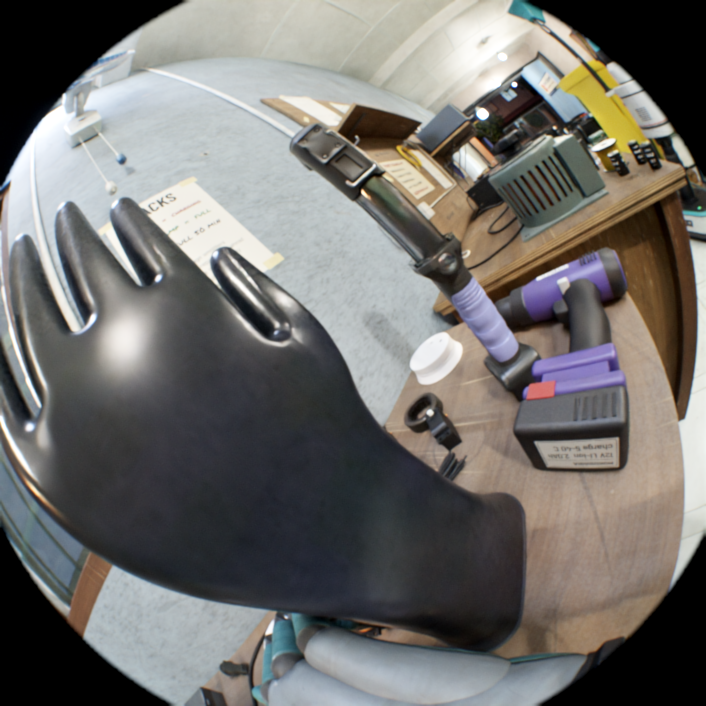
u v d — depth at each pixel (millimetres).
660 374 85
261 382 80
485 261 519
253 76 638
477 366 332
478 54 1730
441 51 1592
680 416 247
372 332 490
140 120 276
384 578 59
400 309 556
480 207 931
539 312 245
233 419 66
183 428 54
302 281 437
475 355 354
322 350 110
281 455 70
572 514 101
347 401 100
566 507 109
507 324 301
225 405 66
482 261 526
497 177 375
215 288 86
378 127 767
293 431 77
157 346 59
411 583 62
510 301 279
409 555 70
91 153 187
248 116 505
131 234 68
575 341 154
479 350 354
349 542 63
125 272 60
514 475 171
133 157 272
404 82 2353
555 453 123
